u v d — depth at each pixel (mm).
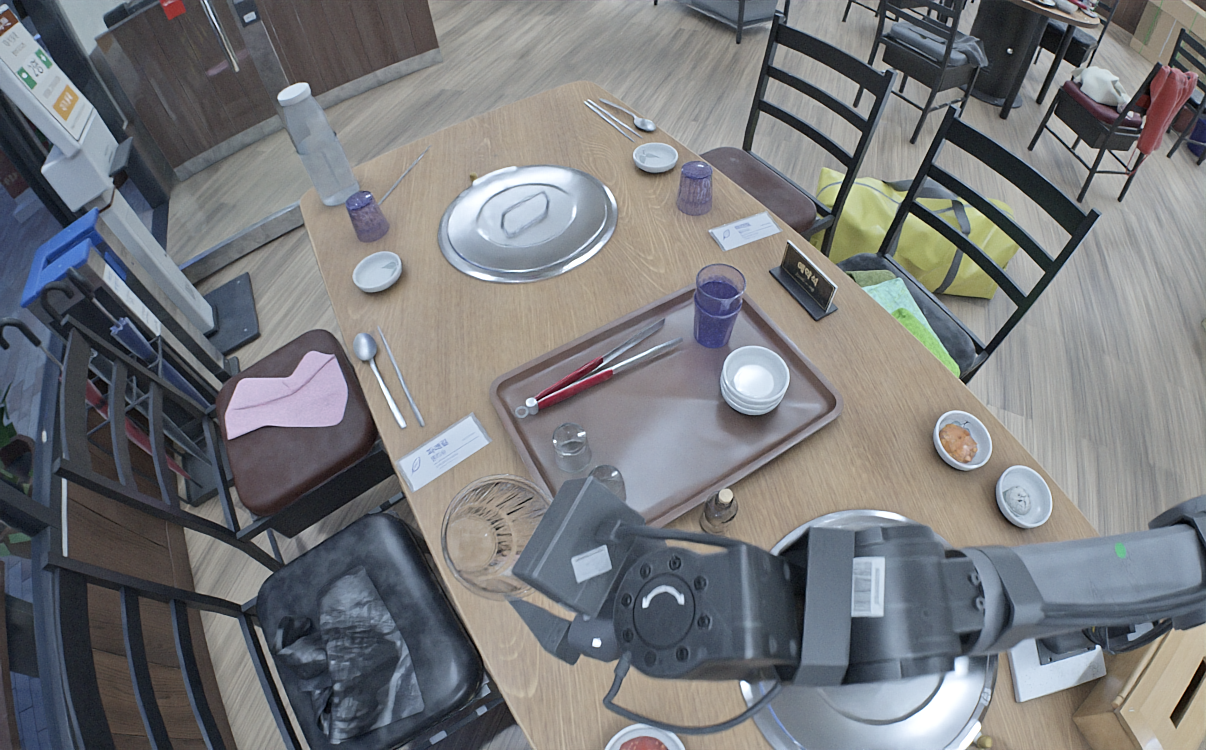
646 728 523
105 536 1057
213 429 1186
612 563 292
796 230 1360
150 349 1165
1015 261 1869
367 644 813
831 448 707
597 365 785
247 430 1083
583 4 3449
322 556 931
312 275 2016
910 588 207
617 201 1007
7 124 1077
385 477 1222
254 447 1067
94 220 1092
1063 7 1856
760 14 2909
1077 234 848
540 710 554
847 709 519
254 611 944
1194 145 2445
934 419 719
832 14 3284
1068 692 494
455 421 764
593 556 287
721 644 197
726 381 709
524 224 967
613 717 546
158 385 1039
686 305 851
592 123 1170
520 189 1027
